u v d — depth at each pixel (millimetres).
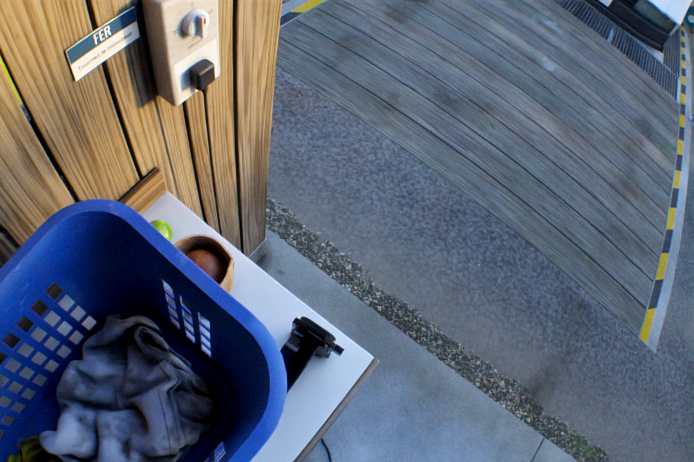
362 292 1784
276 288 788
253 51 788
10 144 433
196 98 741
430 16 2672
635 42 3319
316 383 731
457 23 2697
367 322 1731
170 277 533
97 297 632
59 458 571
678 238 2292
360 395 1608
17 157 457
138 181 752
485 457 1574
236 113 907
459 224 1999
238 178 1136
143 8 478
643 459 1655
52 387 624
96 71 494
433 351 1731
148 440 570
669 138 2734
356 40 2419
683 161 2658
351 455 1509
